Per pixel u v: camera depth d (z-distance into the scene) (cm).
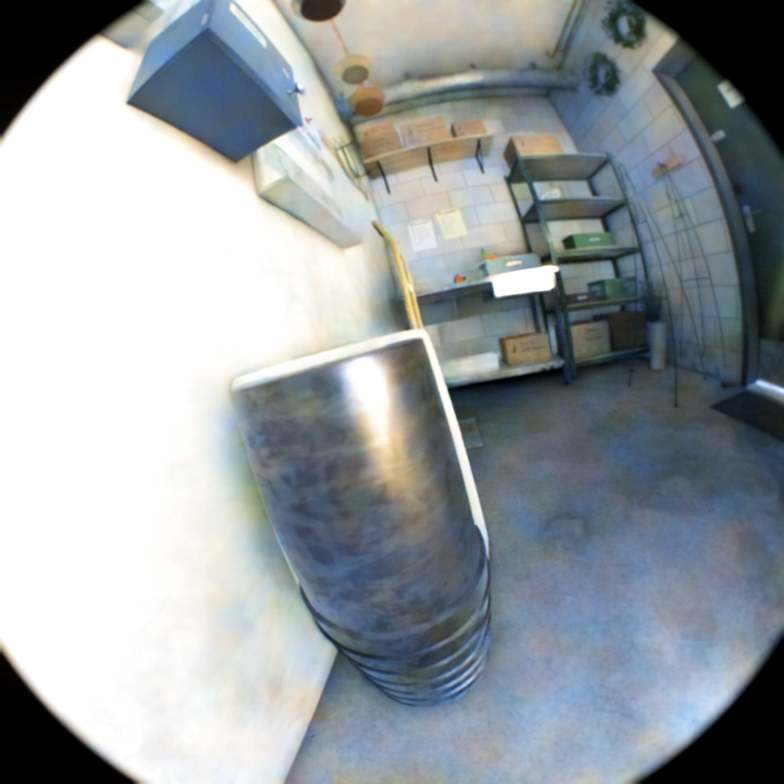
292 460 16.3
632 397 112.1
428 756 14.8
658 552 34.5
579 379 167.4
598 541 47.5
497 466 98.1
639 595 28.6
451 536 20.0
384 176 195.1
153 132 16.2
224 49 9.9
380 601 17.7
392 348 17.5
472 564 22.6
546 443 102.4
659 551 34.6
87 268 13.6
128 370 19.2
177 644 14.2
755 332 51.5
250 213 41.4
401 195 198.8
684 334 112.8
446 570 19.5
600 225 166.4
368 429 16.4
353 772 12.3
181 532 21.3
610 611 29.4
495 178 177.4
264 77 18.3
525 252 192.3
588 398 131.5
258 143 32.4
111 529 13.8
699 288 86.9
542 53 73.9
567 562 46.4
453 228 199.2
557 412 127.8
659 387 109.5
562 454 90.4
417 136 154.2
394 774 11.9
